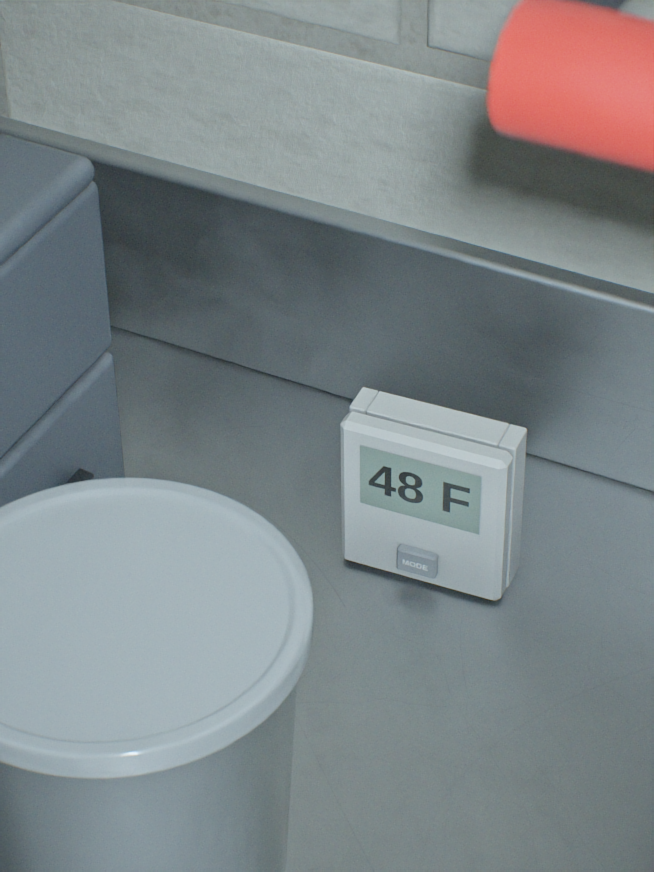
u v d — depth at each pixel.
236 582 0.854
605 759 0.780
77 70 0.936
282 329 0.935
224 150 0.924
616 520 0.880
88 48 0.926
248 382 0.953
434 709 0.800
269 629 0.834
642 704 0.801
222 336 0.955
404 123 0.872
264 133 0.908
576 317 0.857
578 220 0.859
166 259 0.943
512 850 0.749
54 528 0.809
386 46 0.856
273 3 0.867
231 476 0.904
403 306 0.896
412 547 0.841
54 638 0.832
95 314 0.791
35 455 0.780
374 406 0.826
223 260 0.928
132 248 0.949
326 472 0.905
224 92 0.905
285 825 0.759
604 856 0.746
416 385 0.918
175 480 0.902
